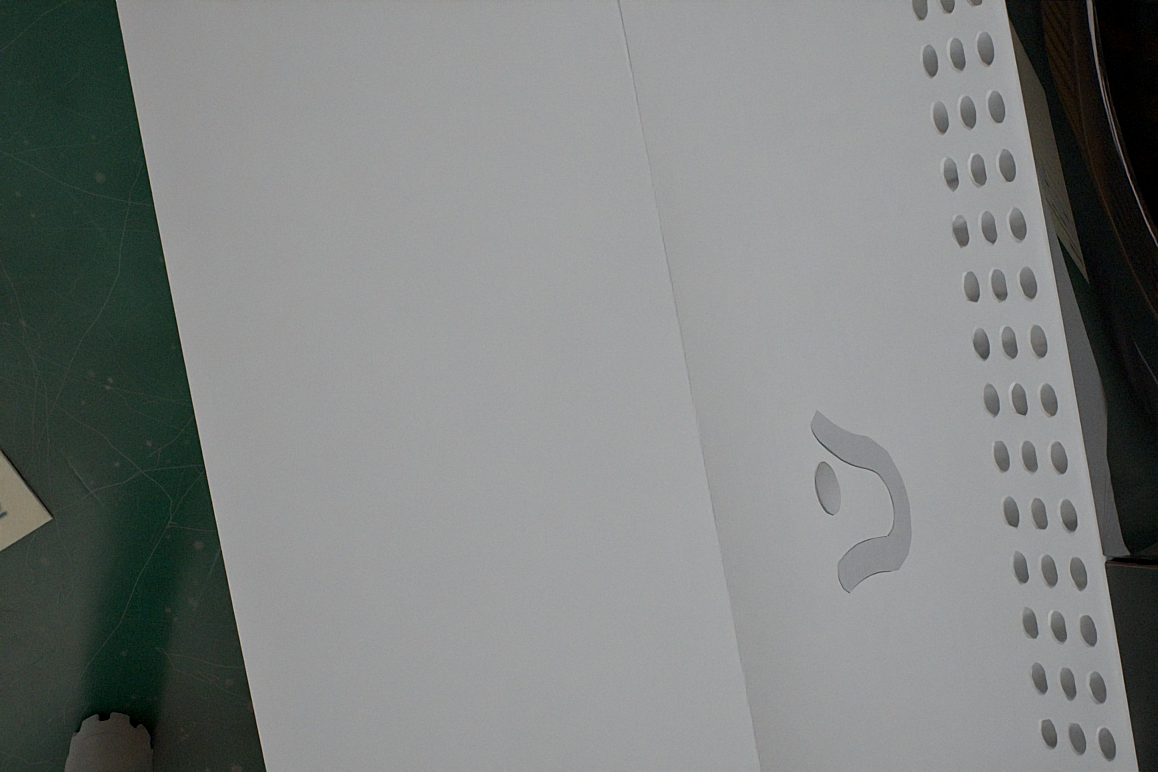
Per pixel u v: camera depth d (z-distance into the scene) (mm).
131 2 193
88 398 398
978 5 96
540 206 134
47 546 406
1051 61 92
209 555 409
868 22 102
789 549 117
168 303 394
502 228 139
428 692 163
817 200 109
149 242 390
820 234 109
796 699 119
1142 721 95
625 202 125
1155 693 94
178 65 185
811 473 114
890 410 107
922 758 110
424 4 142
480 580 152
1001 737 104
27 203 387
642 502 130
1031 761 102
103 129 384
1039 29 92
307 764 190
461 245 144
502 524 147
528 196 135
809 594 116
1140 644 94
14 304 392
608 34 123
